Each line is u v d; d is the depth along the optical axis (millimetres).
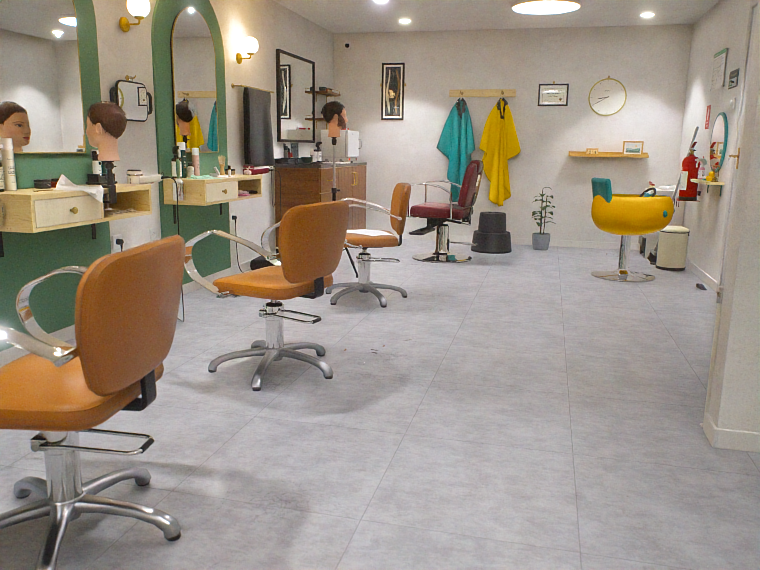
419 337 3734
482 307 4466
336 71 7598
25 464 2190
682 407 2767
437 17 6525
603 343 3672
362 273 4612
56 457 1725
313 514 1918
